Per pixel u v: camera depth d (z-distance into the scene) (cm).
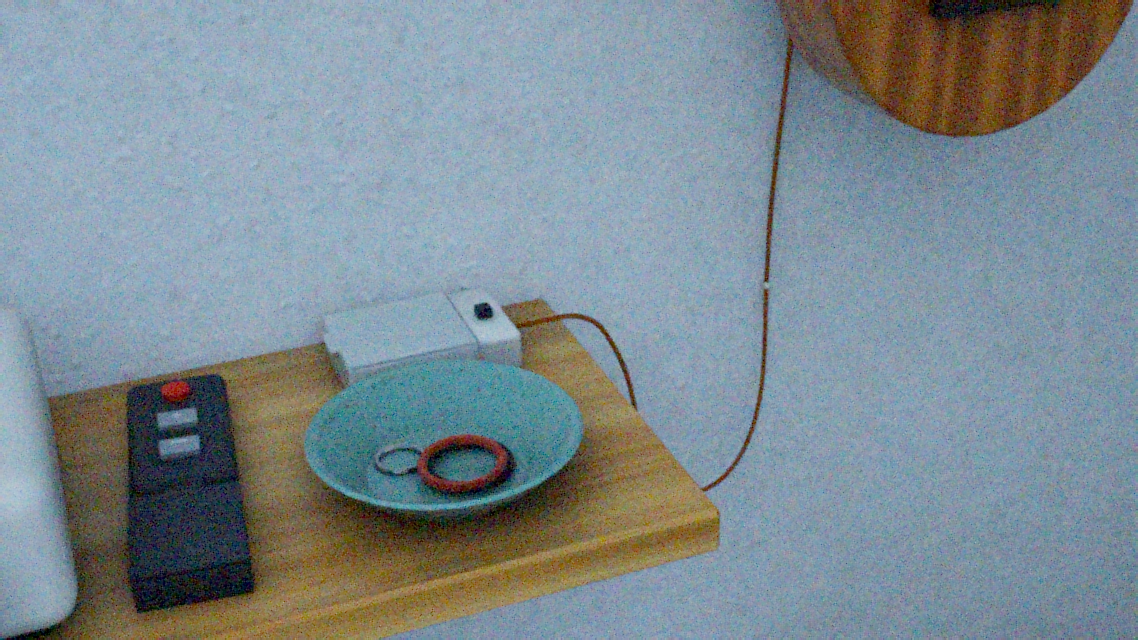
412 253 71.3
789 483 86.2
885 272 82.1
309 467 61.8
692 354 79.8
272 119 66.0
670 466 61.0
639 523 57.7
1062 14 66.8
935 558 93.3
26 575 50.2
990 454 91.1
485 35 67.9
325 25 65.0
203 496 57.4
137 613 53.8
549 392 62.4
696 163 74.8
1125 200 86.2
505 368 64.0
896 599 93.6
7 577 50.0
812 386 83.7
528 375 63.5
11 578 50.0
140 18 62.1
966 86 66.5
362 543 57.1
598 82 70.9
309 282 70.0
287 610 53.7
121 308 67.2
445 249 71.8
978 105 67.1
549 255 74.0
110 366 68.2
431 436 62.9
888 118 77.8
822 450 86.0
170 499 57.2
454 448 61.7
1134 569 100.9
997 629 98.4
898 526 90.9
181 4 62.5
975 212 82.5
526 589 56.5
